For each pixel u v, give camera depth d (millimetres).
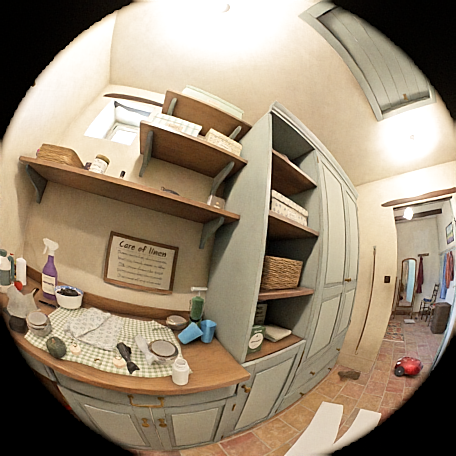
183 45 391
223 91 797
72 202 485
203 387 256
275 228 732
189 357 397
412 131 392
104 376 146
